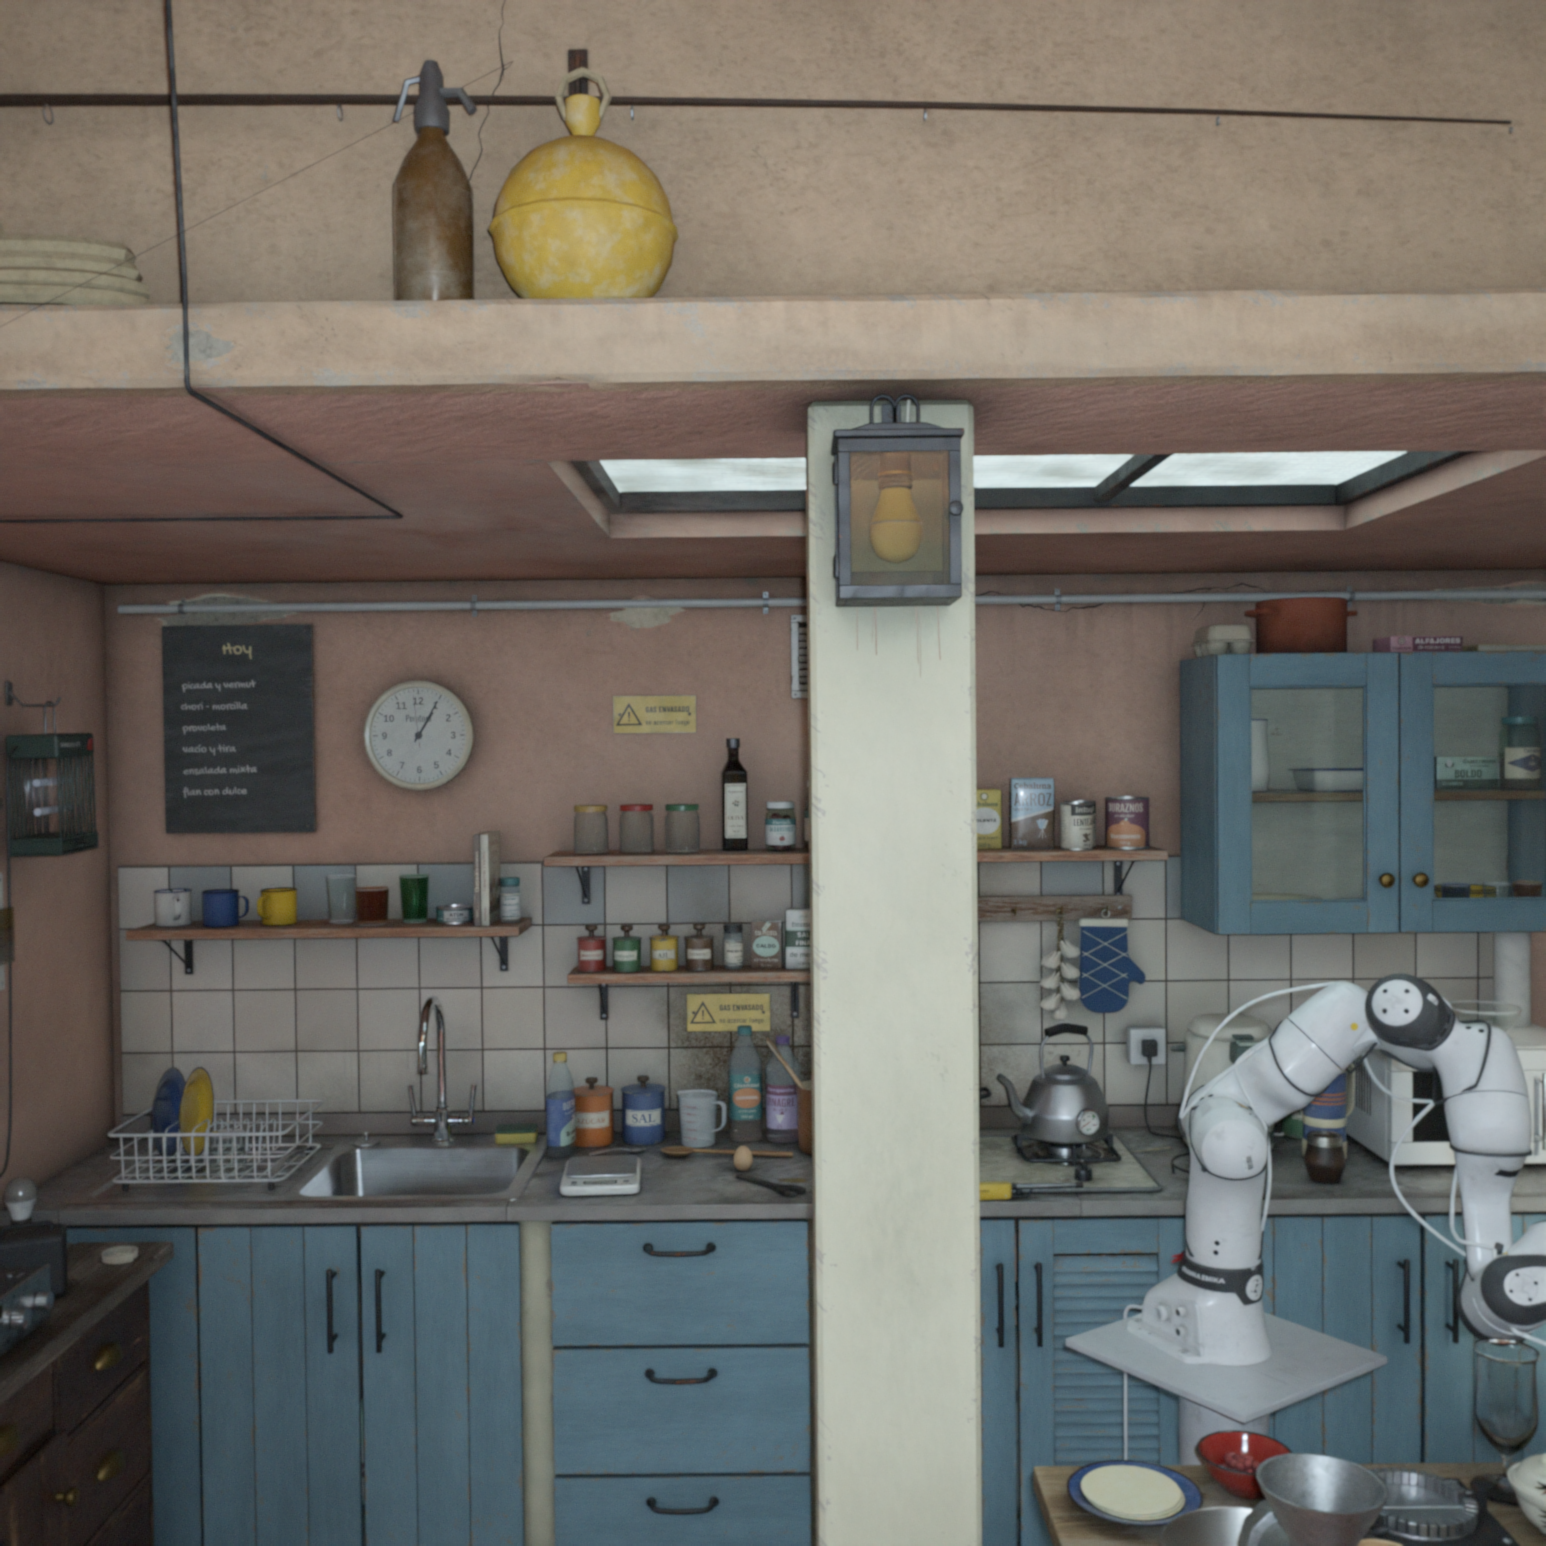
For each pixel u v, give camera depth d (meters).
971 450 1.747
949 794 1.752
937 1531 1.771
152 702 3.664
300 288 1.871
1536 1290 1.970
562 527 2.757
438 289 1.738
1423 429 1.947
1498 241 1.865
